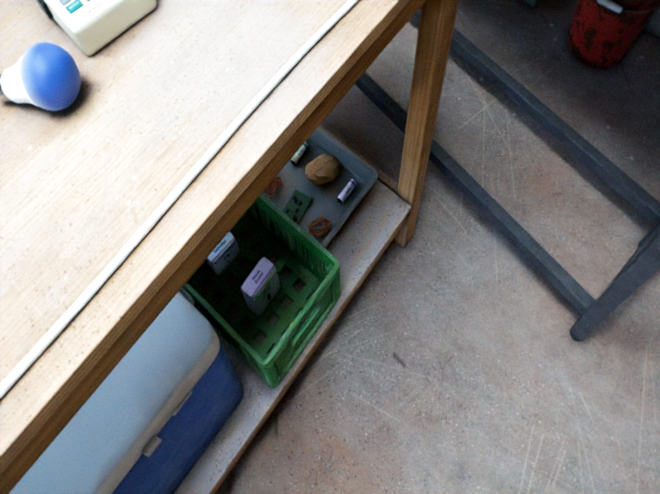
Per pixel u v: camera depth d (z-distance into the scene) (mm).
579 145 1413
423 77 956
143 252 484
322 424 1259
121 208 505
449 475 1201
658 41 1755
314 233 1231
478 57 1561
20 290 471
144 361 805
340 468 1215
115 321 456
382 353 1329
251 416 1072
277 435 1251
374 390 1289
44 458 748
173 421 833
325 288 1036
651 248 963
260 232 1241
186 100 561
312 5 618
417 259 1438
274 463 1224
